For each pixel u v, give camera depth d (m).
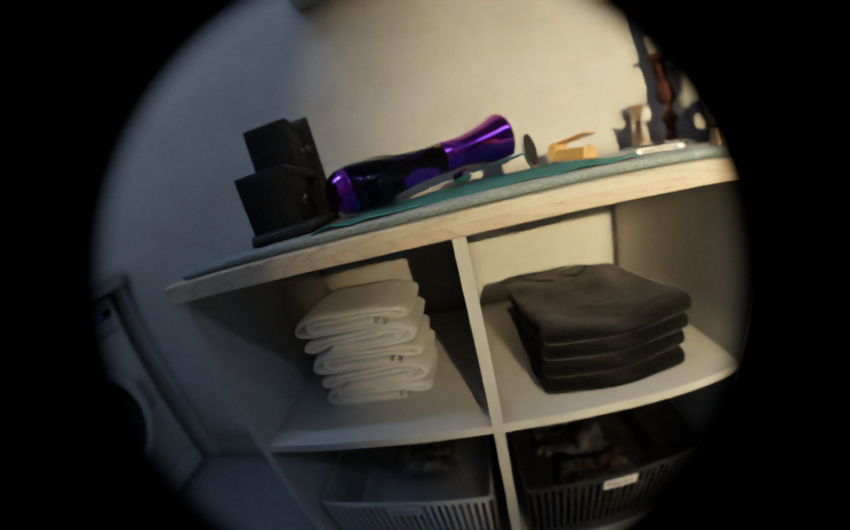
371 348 0.537
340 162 0.767
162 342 1.035
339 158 0.764
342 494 0.709
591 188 0.311
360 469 0.789
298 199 0.480
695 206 0.450
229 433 1.154
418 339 0.546
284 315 0.667
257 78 0.709
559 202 0.319
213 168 0.798
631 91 0.645
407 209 0.415
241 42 0.678
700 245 0.458
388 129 0.731
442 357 0.659
